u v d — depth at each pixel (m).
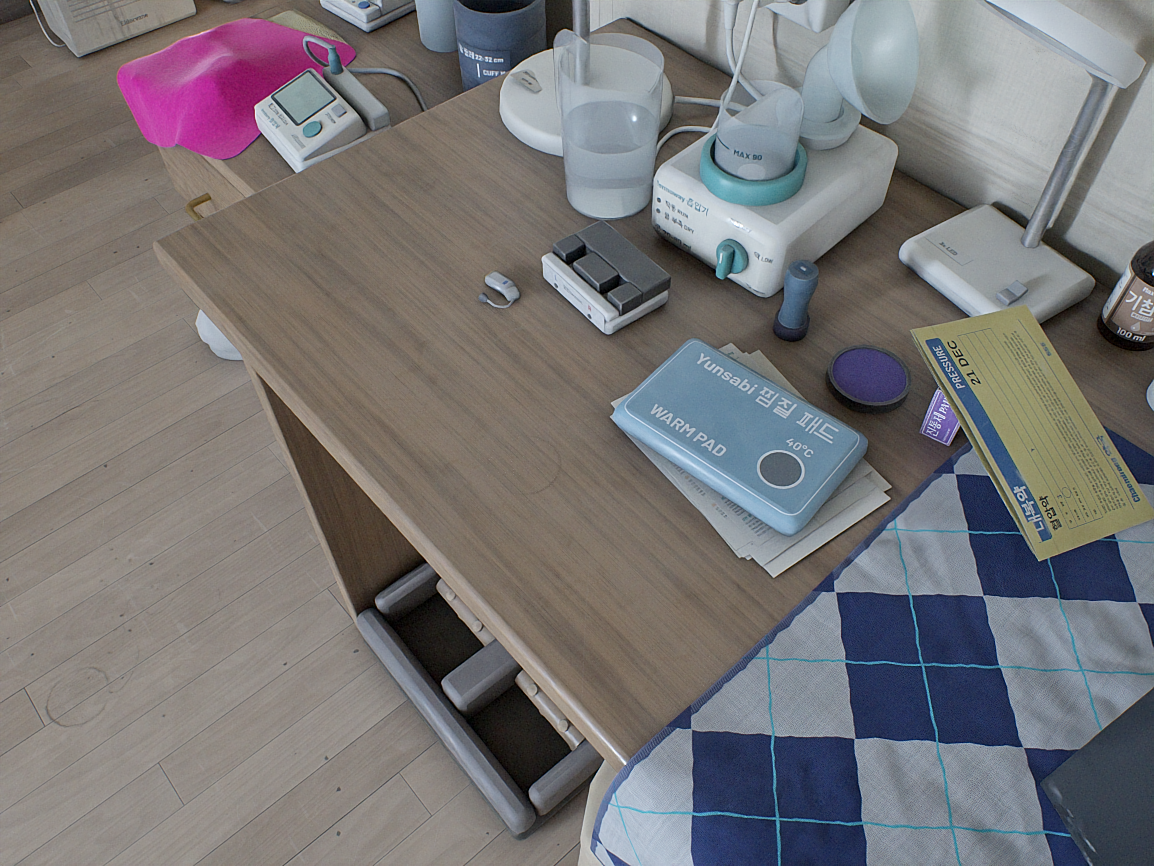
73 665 1.377
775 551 0.621
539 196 0.856
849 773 0.534
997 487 0.611
